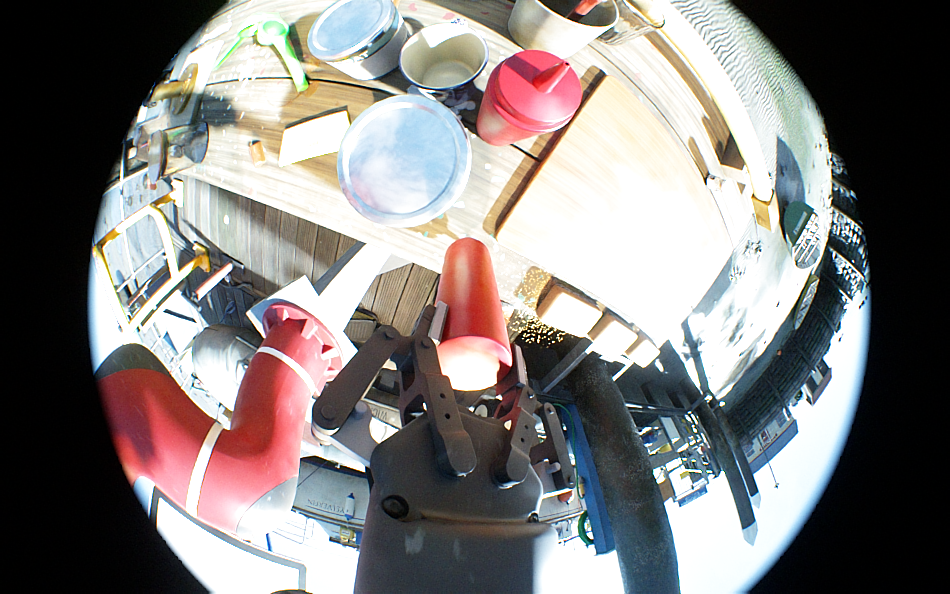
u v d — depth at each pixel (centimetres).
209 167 15.4
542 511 320.2
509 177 26.2
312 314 33.8
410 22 12.0
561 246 30.4
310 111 17.4
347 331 124.1
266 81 11.4
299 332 32.5
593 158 23.2
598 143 22.0
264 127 16.3
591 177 24.7
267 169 20.4
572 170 24.3
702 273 33.8
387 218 16.8
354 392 7.1
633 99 17.4
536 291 36.2
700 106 15.4
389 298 129.0
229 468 8.6
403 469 6.2
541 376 243.2
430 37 10.6
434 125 13.2
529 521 6.9
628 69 15.3
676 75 13.3
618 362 201.3
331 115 18.2
